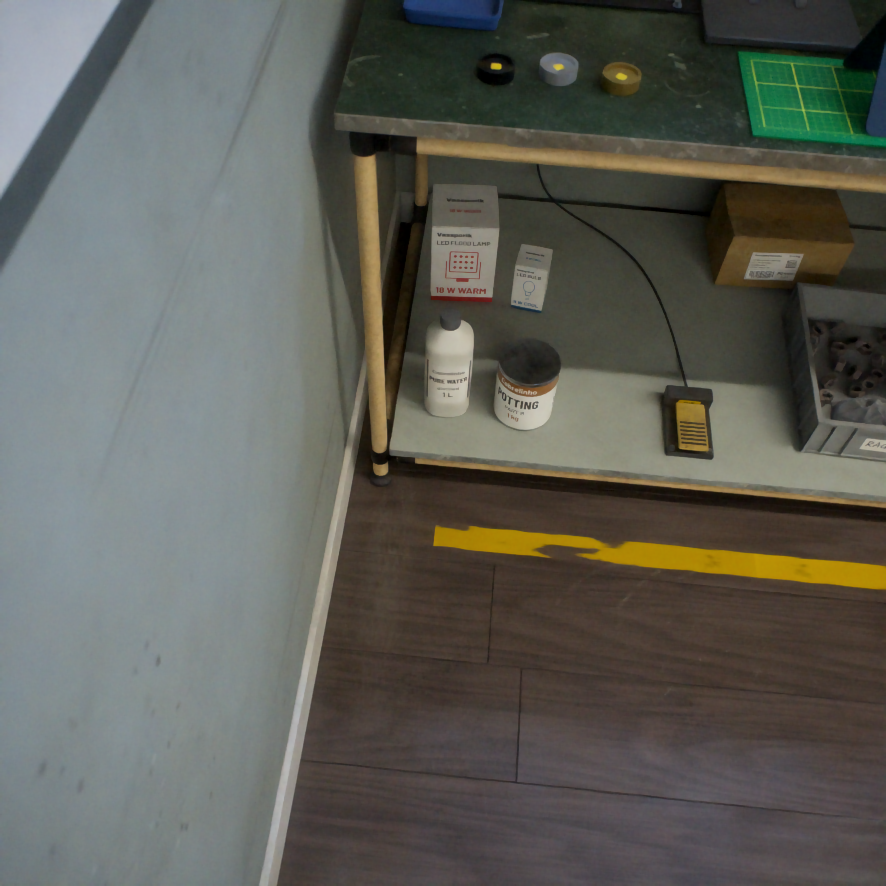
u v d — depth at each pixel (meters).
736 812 1.310
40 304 0.446
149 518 0.630
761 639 1.474
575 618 1.485
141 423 0.598
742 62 1.078
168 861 0.753
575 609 1.495
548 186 1.956
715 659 1.450
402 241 2.025
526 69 1.059
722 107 1.026
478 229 1.599
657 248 1.861
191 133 0.642
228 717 0.914
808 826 1.301
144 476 0.612
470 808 1.301
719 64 1.080
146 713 0.662
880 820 1.311
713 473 1.524
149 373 0.604
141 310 0.579
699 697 1.411
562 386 1.628
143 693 0.652
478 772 1.331
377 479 1.624
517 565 1.541
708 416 1.583
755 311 1.760
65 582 0.505
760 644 1.469
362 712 1.379
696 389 1.582
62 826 0.532
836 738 1.380
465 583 1.517
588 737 1.368
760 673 1.439
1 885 0.463
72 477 0.501
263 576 1.016
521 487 1.637
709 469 1.529
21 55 0.408
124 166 0.532
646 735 1.373
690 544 1.577
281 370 1.009
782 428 1.587
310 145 1.050
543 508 1.612
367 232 1.139
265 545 1.011
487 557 1.548
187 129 0.633
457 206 1.628
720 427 1.584
